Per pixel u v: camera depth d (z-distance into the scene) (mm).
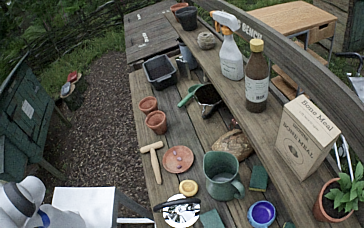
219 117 1027
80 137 2418
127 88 2877
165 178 862
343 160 1382
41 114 1910
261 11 1534
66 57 4458
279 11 1485
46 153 2367
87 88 3182
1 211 229
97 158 2119
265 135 486
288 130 362
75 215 781
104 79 3235
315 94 402
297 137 338
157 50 1746
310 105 328
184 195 763
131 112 2501
